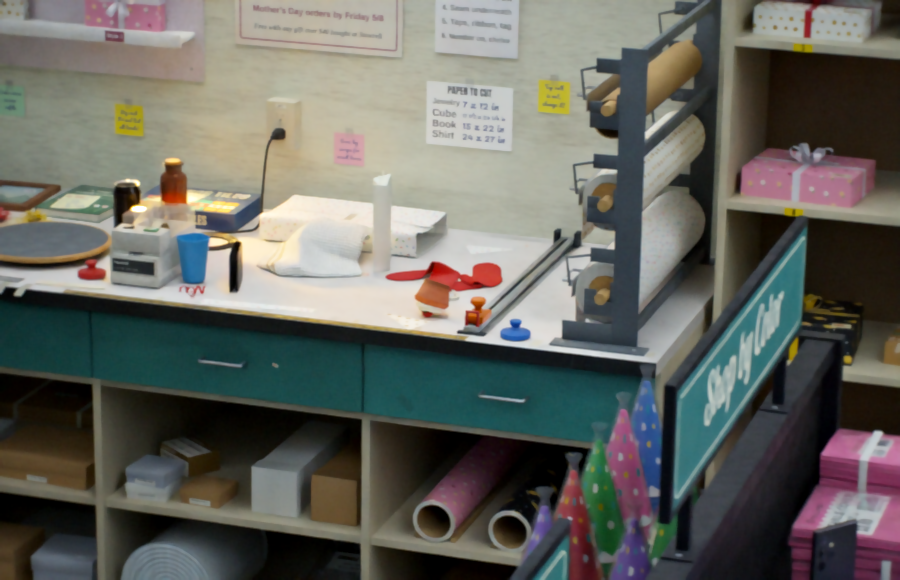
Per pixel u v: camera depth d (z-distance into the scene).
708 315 5.690
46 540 6.364
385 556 5.749
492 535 5.570
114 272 5.697
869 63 5.751
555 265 5.894
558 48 5.978
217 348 5.594
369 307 5.578
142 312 5.593
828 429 3.972
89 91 6.387
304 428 5.989
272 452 5.832
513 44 6.002
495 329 5.446
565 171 6.055
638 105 5.190
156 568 5.842
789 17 5.440
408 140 6.157
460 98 6.084
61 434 6.047
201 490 5.791
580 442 5.409
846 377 5.560
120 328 5.656
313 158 6.248
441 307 5.498
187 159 6.354
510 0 5.975
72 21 6.336
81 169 6.454
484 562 5.949
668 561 3.114
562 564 2.569
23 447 5.962
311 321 5.476
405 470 5.819
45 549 5.994
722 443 3.270
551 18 5.964
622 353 5.303
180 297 5.624
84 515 6.474
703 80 5.810
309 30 6.152
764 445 3.498
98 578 5.874
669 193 5.861
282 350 5.546
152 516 6.085
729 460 3.441
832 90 5.793
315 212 6.076
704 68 5.801
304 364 5.539
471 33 6.027
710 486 3.351
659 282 5.546
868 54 5.354
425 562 6.034
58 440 6.009
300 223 6.005
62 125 6.437
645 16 5.892
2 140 6.501
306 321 5.480
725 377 3.241
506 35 6.001
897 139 5.778
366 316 5.517
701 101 5.722
